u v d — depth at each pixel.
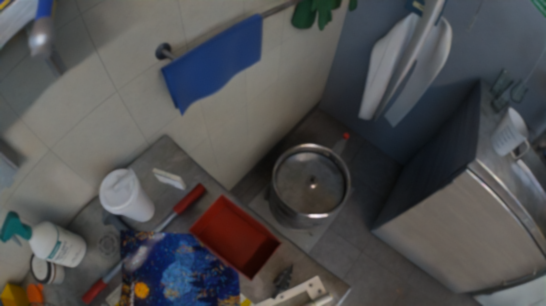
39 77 0.279
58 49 0.286
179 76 0.480
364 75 1.388
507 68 0.673
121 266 0.443
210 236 0.515
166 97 0.593
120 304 0.390
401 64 1.107
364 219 1.419
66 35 0.284
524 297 0.525
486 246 0.682
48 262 0.367
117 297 0.415
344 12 1.159
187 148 0.811
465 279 0.905
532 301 0.444
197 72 0.518
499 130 0.560
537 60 0.488
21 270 0.364
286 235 1.354
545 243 0.373
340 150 1.280
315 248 1.323
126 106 0.500
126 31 0.386
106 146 0.510
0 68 0.194
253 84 0.907
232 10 0.578
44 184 0.387
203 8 0.501
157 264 0.472
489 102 0.726
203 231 0.520
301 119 1.711
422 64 1.047
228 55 0.567
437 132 1.215
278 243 0.496
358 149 1.696
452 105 1.059
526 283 0.511
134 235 0.480
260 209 1.435
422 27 0.828
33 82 0.272
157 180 0.585
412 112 1.300
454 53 0.876
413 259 1.183
